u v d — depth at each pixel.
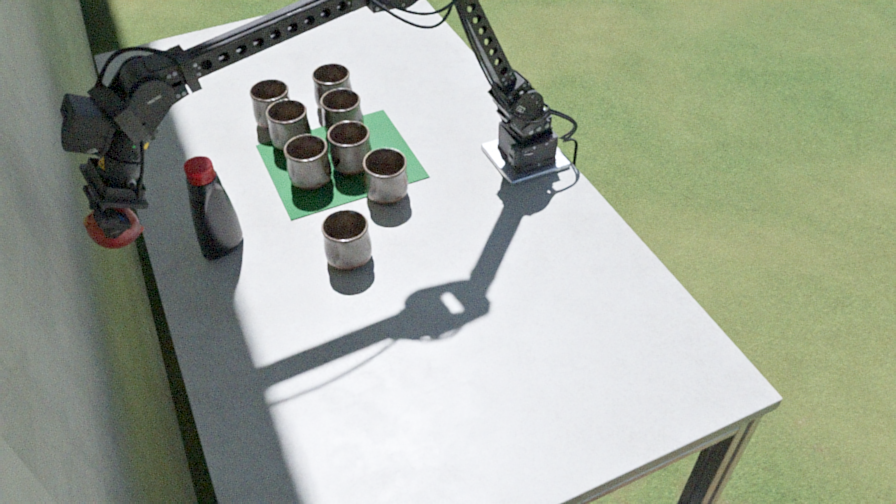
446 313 1.334
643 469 1.150
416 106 1.743
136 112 1.050
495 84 1.372
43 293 1.004
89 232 1.155
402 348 1.284
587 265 1.407
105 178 1.113
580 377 1.241
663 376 1.241
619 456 1.145
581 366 1.256
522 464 1.138
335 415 1.197
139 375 1.601
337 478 1.125
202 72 1.093
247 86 1.803
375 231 1.472
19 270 0.911
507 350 1.279
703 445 1.225
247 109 1.742
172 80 1.061
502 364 1.260
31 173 1.177
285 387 1.233
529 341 1.291
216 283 1.386
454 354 1.275
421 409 1.203
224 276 1.397
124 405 1.306
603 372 1.247
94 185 1.120
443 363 1.262
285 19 1.081
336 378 1.244
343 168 1.546
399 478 1.124
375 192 1.483
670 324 1.313
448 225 1.481
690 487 1.459
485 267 1.406
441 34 1.950
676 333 1.300
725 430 1.192
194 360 1.271
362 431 1.178
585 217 1.493
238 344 1.292
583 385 1.231
